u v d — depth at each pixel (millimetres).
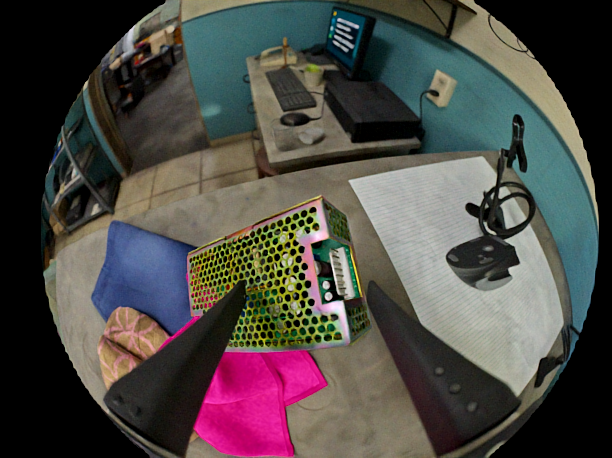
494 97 417
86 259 252
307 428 193
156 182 1510
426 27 498
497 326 256
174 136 1787
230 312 99
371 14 715
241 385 190
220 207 320
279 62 1006
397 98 736
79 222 1166
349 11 613
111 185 1361
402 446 178
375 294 117
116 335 189
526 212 376
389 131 689
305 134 687
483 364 229
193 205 319
